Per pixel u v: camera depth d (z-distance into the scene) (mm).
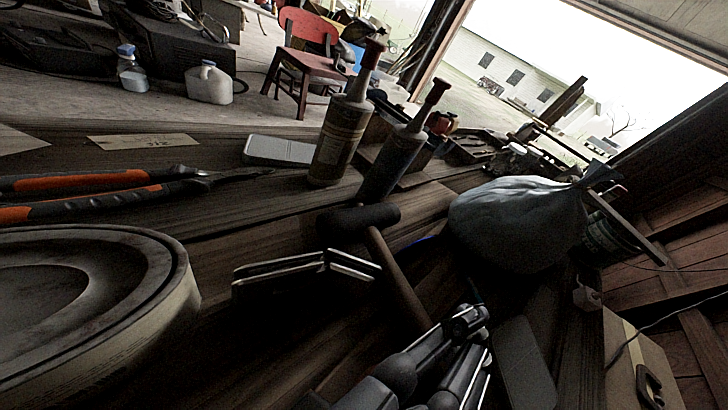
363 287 211
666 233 1342
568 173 771
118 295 112
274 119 1289
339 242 290
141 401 140
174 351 161
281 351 187
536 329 333
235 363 170
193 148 295
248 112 1228
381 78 2407
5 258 105
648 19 1545
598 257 522
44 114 730
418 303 252
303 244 266
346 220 272
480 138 1048
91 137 245
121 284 115
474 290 327
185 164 273
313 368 188
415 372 81
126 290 115
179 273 126
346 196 359
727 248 1005
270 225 264
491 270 387
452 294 311
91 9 1194
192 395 150
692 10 1354
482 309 117
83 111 799
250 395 161
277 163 336
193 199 246
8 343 89
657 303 908
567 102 1552
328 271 199
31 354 87
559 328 357
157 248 130
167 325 137
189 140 301
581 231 400
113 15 998
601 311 447
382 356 217
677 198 1745
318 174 330
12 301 97
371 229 294
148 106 947
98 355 103
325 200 333
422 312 245
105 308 107
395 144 276
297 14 1224
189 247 211
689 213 1453
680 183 1754
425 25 2413
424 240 342
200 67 1043
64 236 116
